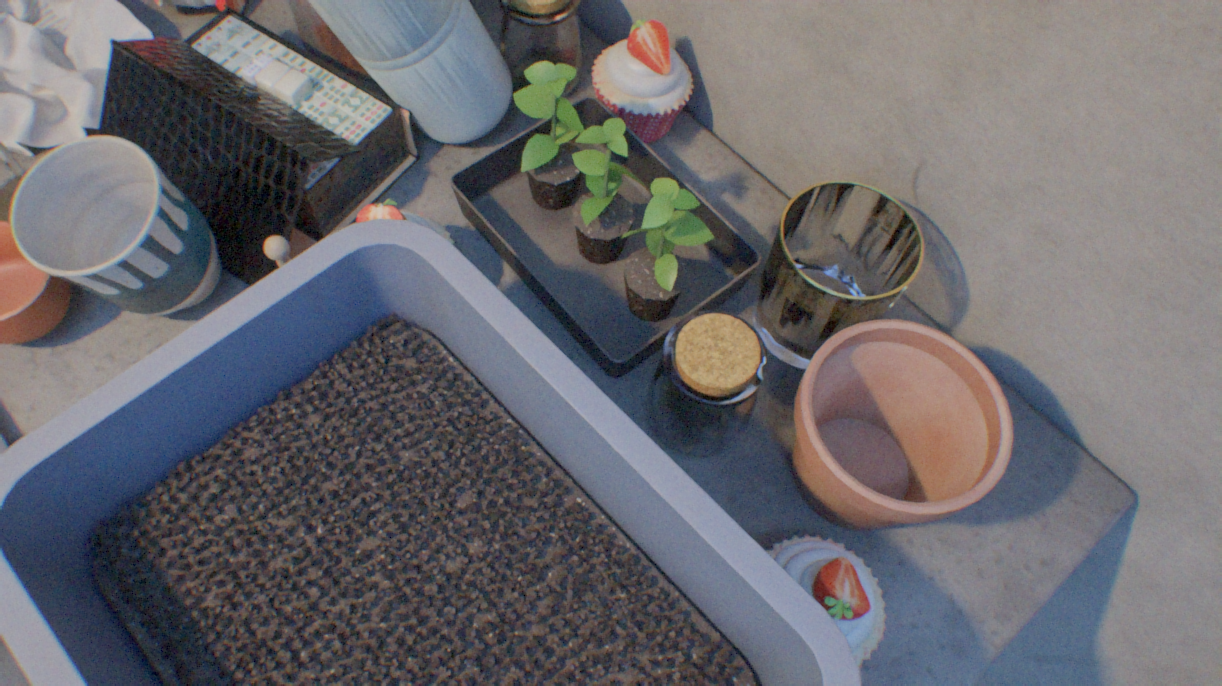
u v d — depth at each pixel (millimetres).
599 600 409
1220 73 352
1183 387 454
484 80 561
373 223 437
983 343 550
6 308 533
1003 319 524
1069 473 518
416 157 608
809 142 566
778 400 533
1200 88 362
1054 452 524
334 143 537
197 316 544
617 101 583
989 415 447
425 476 439
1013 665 754
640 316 546
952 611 478
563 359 406
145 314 513
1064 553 496
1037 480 515
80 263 501
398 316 479
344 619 402
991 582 486
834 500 456
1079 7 381
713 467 511
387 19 486
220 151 531
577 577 414
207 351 403
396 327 478
